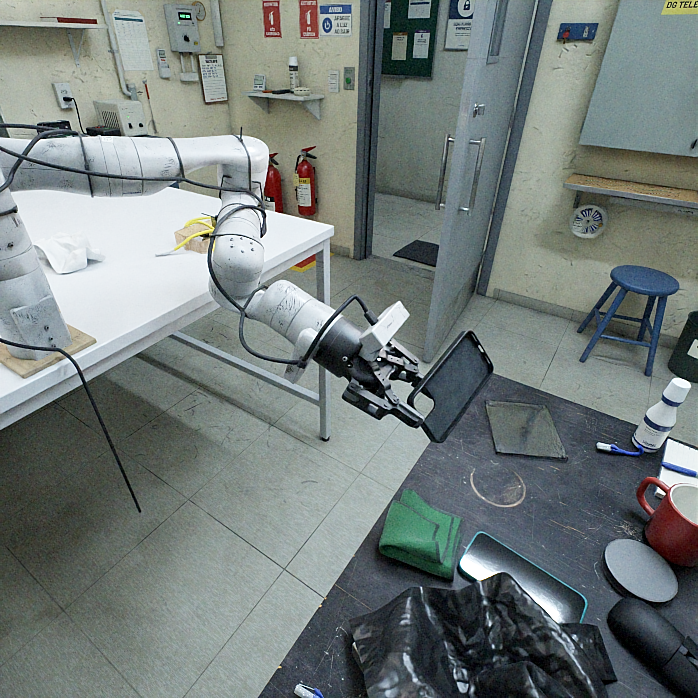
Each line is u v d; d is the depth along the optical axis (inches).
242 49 118.52
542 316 104.51
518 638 19.94
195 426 72.90
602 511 27.10
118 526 57.70
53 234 47.24
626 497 27.98
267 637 47.20
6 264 24.84
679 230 83.76
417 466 29.78
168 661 45.24
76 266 39.39
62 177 26.01
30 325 26.94
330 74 107.64
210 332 96.54
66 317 33.20
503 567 23.74
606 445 31.62
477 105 63.36
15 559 53.84
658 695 19.42
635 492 28.30
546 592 22.69
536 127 88.86
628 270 85.06
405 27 153.38
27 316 26.62
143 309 34.37
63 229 48.53
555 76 83.17
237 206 26.94
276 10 107.86
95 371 30.95
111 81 101.39
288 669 20.01
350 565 24.05
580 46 79.06
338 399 78.99
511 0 64.45
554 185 92.03
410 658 18.14
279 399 78.74
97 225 49.74
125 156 26.41
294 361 21.10
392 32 156.50
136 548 55.24
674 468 29.03
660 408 29.53
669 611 22.34
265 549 55.40
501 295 110.09
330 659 20.36
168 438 70.61
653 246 87.34
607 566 23.74
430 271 124.38
